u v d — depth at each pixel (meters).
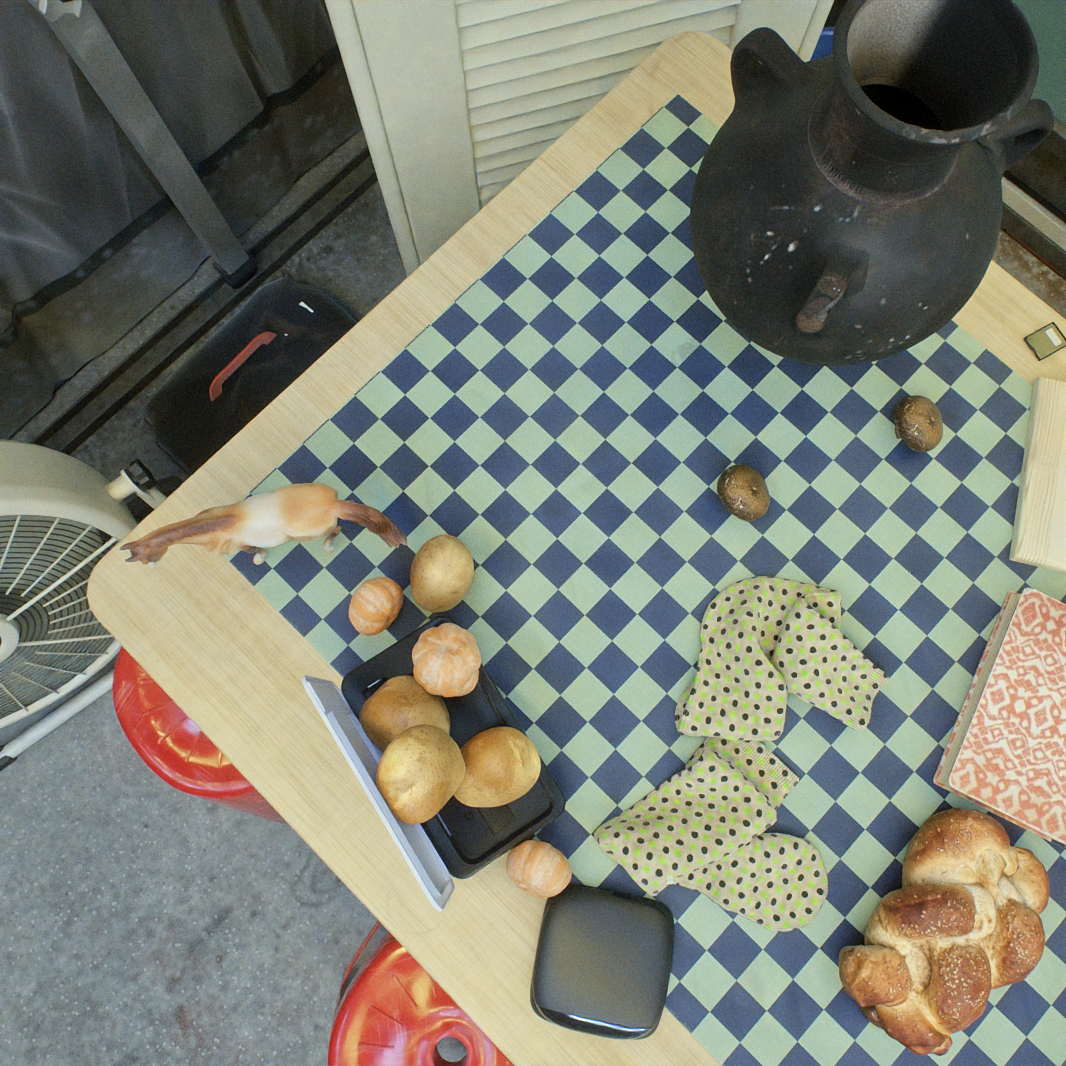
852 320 0.773
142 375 1.728
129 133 1.320
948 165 0.717
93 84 1.232
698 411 0.957
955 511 0.935
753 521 0.932
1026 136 0.783
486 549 0.925
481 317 0.979
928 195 0.724
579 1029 0.817
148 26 1.924
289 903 1.559
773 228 0.752
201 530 0.788
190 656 0.902
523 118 1.191
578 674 0.899
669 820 0.844
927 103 0.741
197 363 1.659
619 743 0.885
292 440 0.950
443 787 0.745
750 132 0.767
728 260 0.795
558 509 0.934
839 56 0.637
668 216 1.005
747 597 0.895
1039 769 0.848
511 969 0.843
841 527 0.931
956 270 0.762
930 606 0.915
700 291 0.986
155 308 1.789
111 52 1.182
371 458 0.945
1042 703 0.861
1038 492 0.924
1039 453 0.932
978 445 0.950
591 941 0.825
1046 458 0.931
